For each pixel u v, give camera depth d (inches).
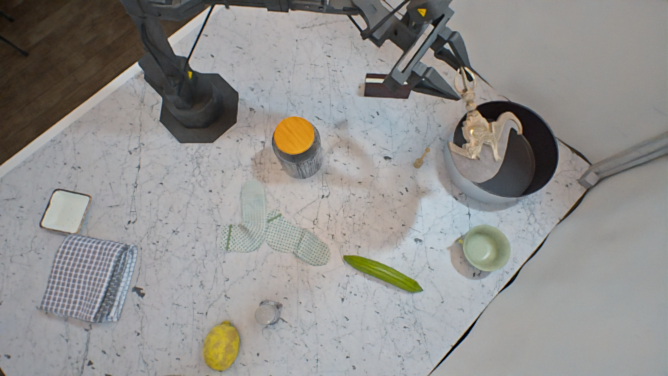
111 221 33.74
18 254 33.04
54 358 30.62
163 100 36.69
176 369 30.24
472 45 35.24
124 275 31.32
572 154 34.89
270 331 30.94
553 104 33.07
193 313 31.43
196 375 30.10
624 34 24.35
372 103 36.67
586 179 33.10
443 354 30.26
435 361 30.12
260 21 39.56
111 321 31.35
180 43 38.94
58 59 75.47
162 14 20.45
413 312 31.19
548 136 32.23
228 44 38.82
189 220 33.66
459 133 35.60
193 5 20.41
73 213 33.71
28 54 75.69
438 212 33.53
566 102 31.83
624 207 25.80
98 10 78.69
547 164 32.39
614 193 29.32
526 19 28.73
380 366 30.08
